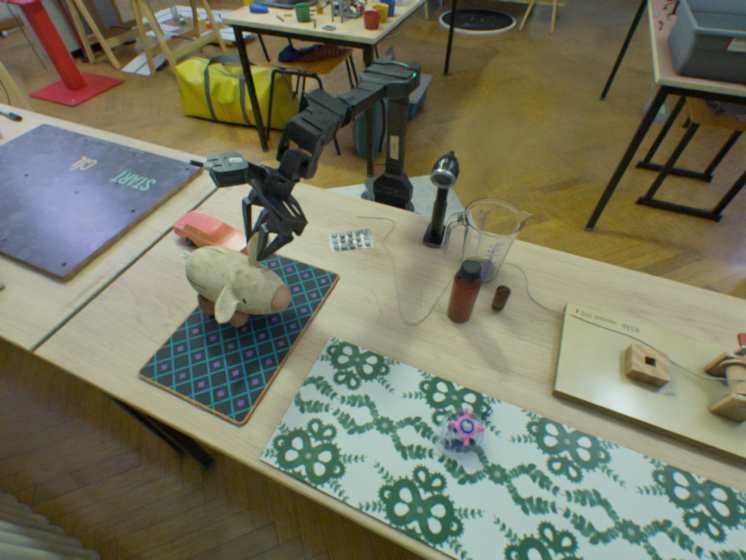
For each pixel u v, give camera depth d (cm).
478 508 49.3
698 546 46.3
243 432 56.3
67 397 136.4
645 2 233.8
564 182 214.8
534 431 55.5
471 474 51.9
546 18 401.0
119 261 79.5
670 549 46.2
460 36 369.7
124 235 84.7
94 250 79.6
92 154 103.8
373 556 105.1
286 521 110.8
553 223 192.7
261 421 57.4
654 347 62.5
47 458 123.0
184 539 108.3
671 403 56.4
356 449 54.2
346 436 55.4
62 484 118.0
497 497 50.1
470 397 58.9
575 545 46.6
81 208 88.7
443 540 47.1
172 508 113.3
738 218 193.1
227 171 50.5
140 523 111.0
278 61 218.6
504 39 362.6
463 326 67.8
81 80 300.3
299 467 52.8
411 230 84.4
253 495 115.3
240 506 113.4
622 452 53.4
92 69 330.0
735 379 53.8
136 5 277.6
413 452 53.8
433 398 58.9
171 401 59.6
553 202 203.5
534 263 77.4
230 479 118.2
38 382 140.3
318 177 221.4
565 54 336.4
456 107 274.9
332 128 57.2
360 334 67.1
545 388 60.1
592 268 76.3
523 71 314.1
